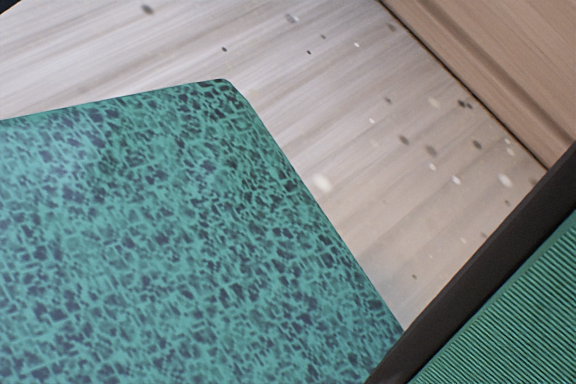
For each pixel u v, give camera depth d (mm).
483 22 265
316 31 257
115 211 144
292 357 145
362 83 254
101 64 215
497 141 266
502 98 268
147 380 132
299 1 261
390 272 219
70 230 139
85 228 140
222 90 168
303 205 162
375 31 270
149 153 153
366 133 243
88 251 138
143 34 227
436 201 240
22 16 213
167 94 162
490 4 263
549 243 65
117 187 147
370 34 268
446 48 272
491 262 71
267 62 241
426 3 271
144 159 152
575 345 66
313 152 230
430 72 270
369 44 265
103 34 221
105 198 144
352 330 153
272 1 256
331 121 240
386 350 154
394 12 276
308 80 244
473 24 267
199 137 160
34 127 146
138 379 131
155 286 140
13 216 135
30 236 135
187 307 141
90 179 145
